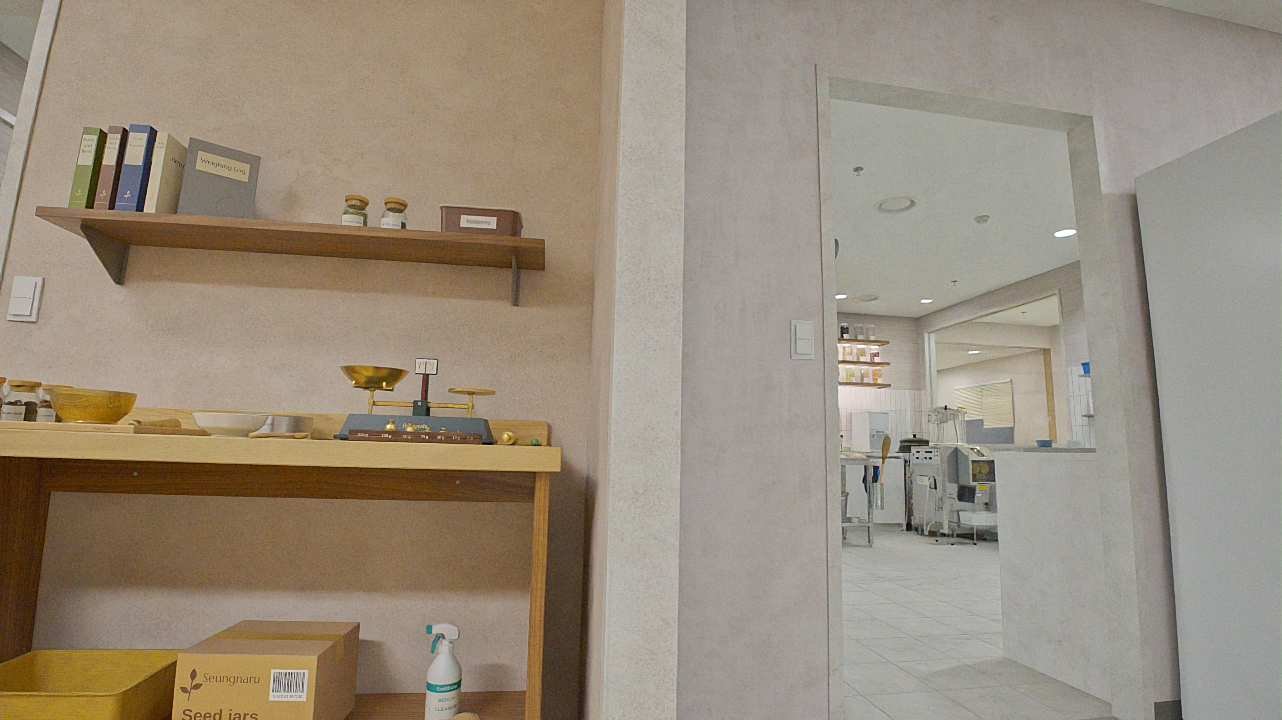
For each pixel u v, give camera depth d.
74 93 1.540
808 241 1.816
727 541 1.647
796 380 1.746
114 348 1.471
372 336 1.576
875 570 4.302
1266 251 1.587
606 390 1.127
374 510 1.517
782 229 1.808
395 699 1.421
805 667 1.632
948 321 6.932
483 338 1.622
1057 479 2.245
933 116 3.050
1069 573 2.165
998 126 3.115
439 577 1.518
